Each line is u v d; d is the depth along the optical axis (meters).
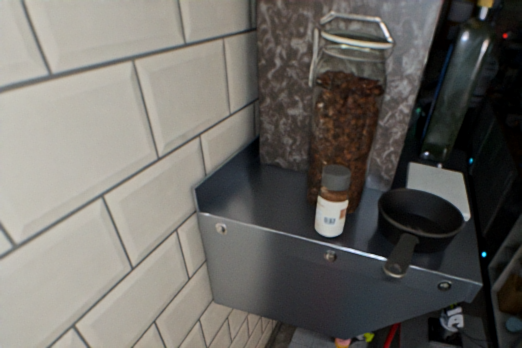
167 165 0.421
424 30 0.450
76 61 0.276
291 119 0.578
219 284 0.625
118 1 0.296
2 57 0.224
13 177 0.252
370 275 0.508
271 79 0.541
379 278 0.507
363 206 0.579
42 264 0.293
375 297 0.542
